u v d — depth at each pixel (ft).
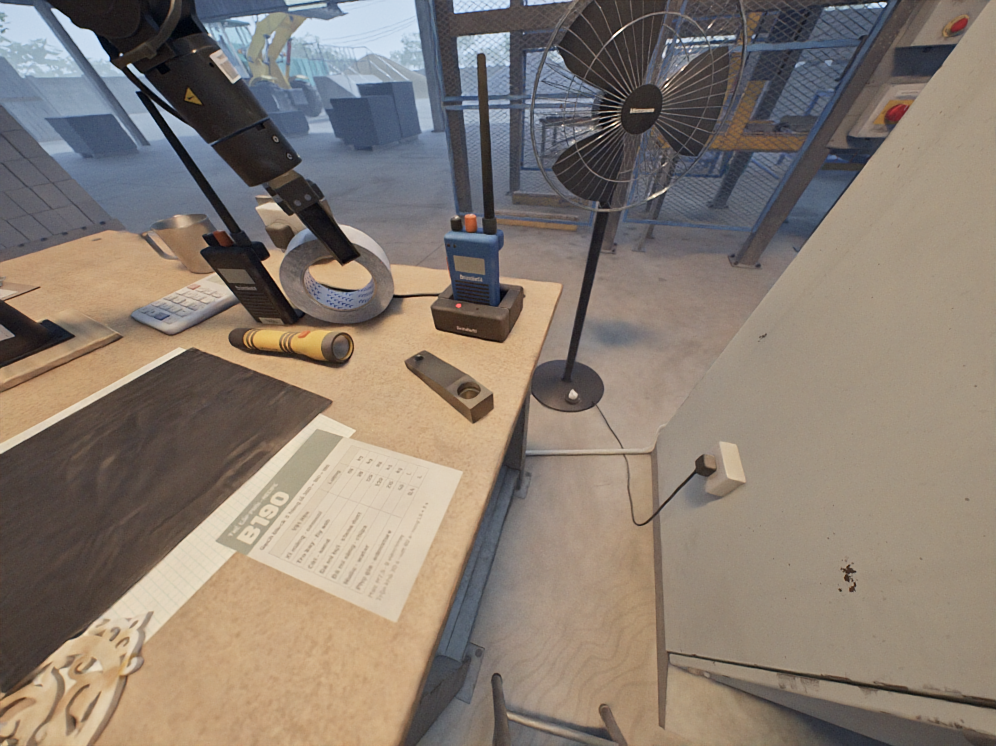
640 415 3.950
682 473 2.572
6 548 0.694
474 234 1.028
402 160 17.566
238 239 1.085
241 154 0.826
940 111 1.121
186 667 0.550
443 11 5.420
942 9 3.709
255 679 0.536
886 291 1.174
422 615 0.596
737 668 1.488
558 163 2.155
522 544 2.896
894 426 1.036
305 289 1.172
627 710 2.108
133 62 0.659
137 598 0.627
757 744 1.890
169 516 0.738
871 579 0.995
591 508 3.118
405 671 0.539
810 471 1.327
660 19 1.673
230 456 0.856
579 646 2.359
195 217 1.734
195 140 28.538
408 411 0.971
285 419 0.946
